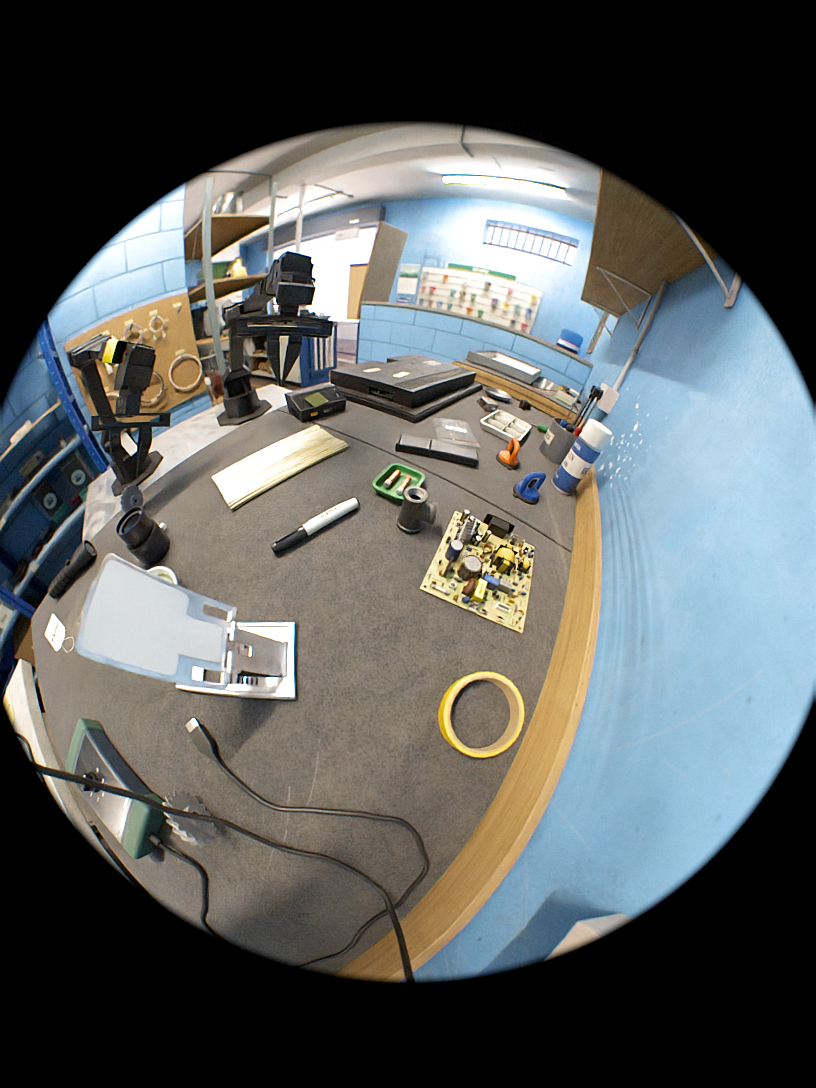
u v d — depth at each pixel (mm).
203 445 549
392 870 105
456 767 179
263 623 227
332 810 137
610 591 250
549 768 140
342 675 220
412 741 191
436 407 585
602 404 511
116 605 89
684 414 172
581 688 182
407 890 88
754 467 64
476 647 256
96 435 544
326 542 308
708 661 77
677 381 187
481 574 305
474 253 1473
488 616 277
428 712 210
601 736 135
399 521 330
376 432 486
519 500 421
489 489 424
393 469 402
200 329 903
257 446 415
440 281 1922
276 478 354
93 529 320
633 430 333
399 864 110
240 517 310
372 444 456
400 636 253
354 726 193
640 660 146
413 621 265
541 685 235
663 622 140
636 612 184
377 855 115
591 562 294
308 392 475
